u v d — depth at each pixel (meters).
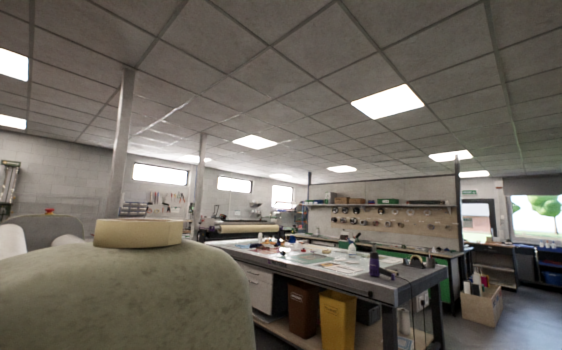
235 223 4.073
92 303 0.273
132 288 0.300
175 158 6.159
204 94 2.730
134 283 0.302
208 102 2.920
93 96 2.969
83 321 0.265
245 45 1.916
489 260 6.046
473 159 5.098
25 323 0.241
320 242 5.625
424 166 5.888
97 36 1.951
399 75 2.226
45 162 4.852
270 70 2.217
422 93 2.535
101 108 3.296
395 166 5.997
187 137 4.336
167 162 6.361
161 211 6.168
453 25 1.685
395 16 1.612
